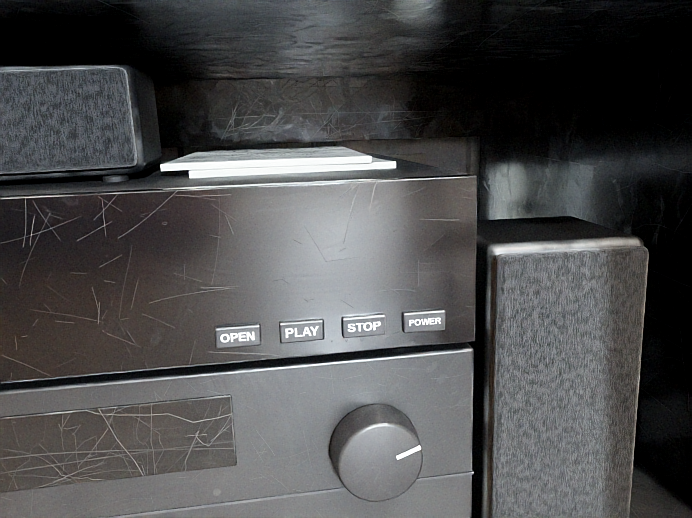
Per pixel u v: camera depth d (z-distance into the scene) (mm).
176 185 303
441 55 491
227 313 299
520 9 292
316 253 299
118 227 282
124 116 313
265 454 326
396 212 301
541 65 576
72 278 284
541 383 337
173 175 367
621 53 454
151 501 321
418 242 306
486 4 277
